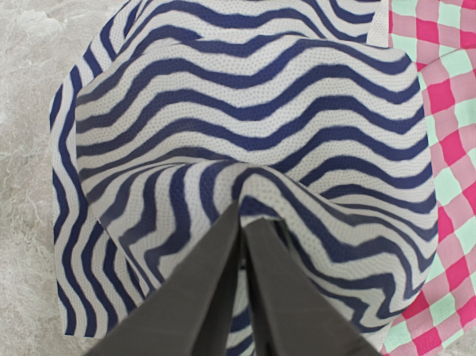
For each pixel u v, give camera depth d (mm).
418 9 199
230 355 126
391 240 134
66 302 205
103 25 214
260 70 151
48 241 209
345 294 124
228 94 157
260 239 85
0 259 211
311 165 166
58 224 208
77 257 206
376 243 125
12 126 215
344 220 118
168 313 63
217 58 150
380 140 169
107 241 205
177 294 68
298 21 168
